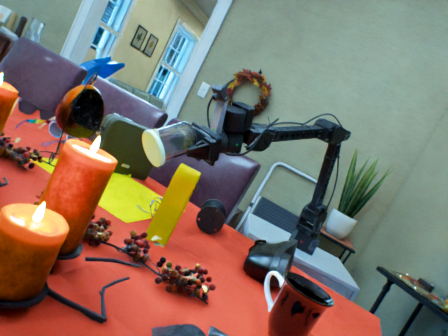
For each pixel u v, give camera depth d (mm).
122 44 6078
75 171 512
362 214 2680
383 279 2479
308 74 2791
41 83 1685
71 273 573
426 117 2562
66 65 1691
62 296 492
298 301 638
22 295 428
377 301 2002
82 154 509
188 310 636
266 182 2882
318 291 706
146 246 707
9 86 779
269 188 2875
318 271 1414
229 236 1160
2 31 3087
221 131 919
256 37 2907
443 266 2202
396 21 2617
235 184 1368
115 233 783
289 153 2832
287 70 2837
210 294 731
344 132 1297
